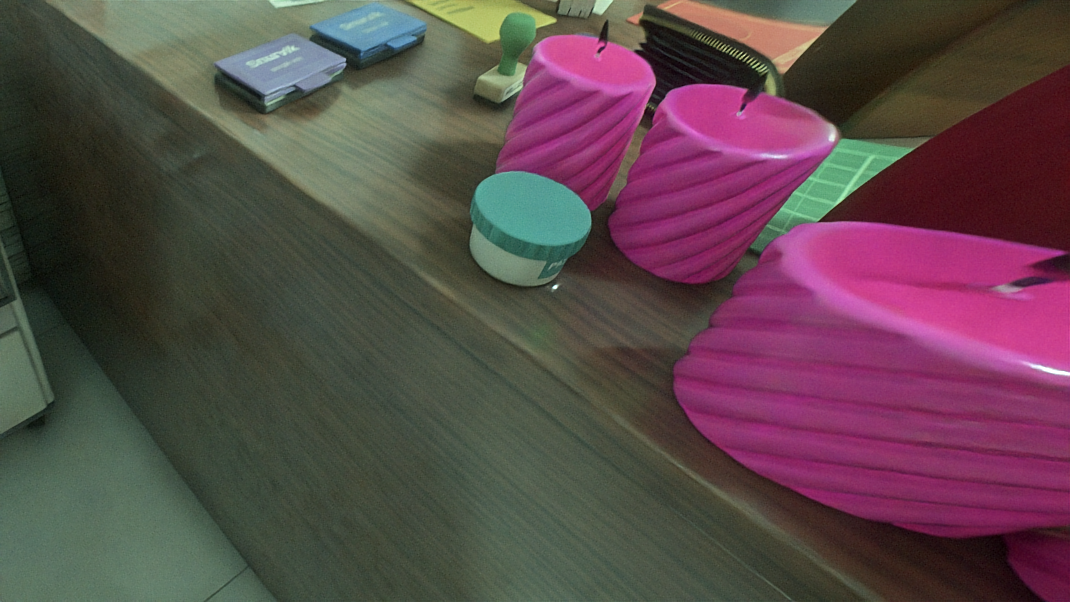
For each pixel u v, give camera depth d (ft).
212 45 1.842
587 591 1.136
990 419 0.712
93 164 2.405
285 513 2.273
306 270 1.474
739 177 0.973
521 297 1.104
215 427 2.516
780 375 0.782
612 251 1.200
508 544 1.273
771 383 0.793
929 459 0.754
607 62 1.172
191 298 2.151
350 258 1.300
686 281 1.130
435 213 1.276
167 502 3.252
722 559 0.892
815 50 1.579
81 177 2.596
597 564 1.086
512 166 1.302
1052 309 0.726
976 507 0.780
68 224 3.080
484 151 1.452
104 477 3.346
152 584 2.934
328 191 1.323
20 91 2.808
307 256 1.445
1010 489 0.761
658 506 0.931
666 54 1.596
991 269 0.766
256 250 1.633
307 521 2.130
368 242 1.227
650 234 1.118
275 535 2.474
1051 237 1.041
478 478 1.266
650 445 0.889
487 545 1.335
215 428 2.521
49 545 3.054
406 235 1.222
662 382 0.967
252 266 1.688
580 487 1.045
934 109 1.478
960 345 0.687
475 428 1.211
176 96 1.624
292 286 1.558
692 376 0.912
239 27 1.942
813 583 0.813
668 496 0.898
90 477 3.342
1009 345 0.690
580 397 0.959
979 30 1.382
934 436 0.733
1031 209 1.043
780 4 2.587
